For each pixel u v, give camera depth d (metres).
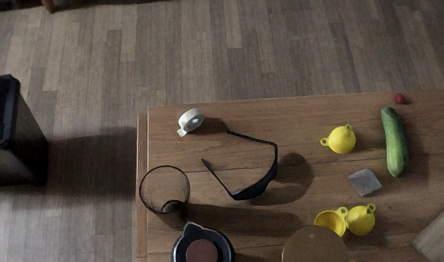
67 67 1.998
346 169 0.942
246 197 0.906
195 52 2.006
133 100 1.909
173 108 1.019
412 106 1.003
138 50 2.023
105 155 1.801
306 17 2.077
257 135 0.983
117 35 2.066
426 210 0.896
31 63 2.017
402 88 1.895
